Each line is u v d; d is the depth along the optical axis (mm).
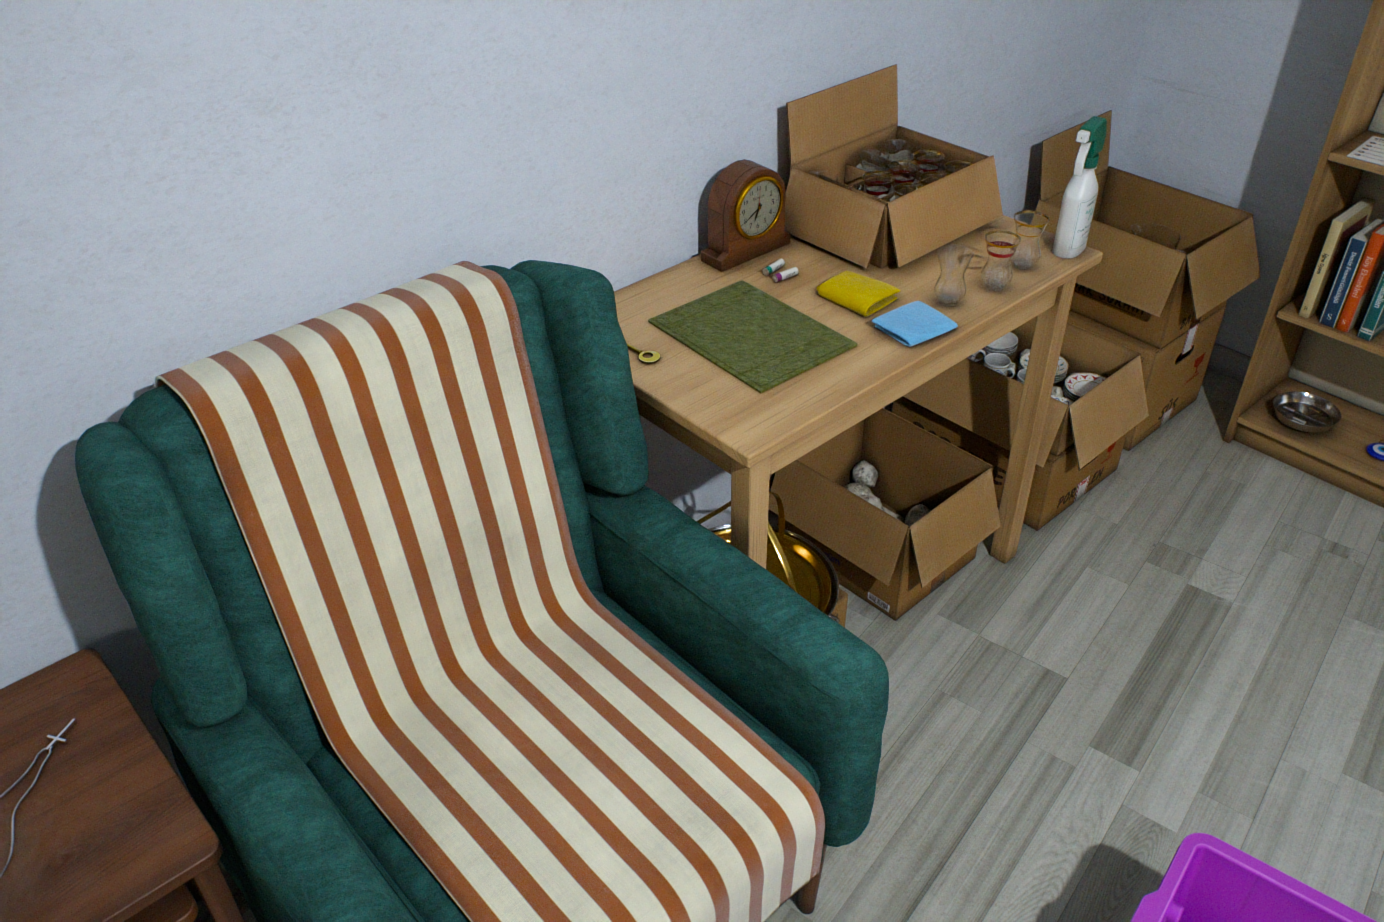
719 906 1382
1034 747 2068
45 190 1284
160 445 1291
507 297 1523
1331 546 2493
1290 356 2822
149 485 1220
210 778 1345
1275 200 2758
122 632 1612
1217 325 2802
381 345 1422
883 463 2564
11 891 1244
